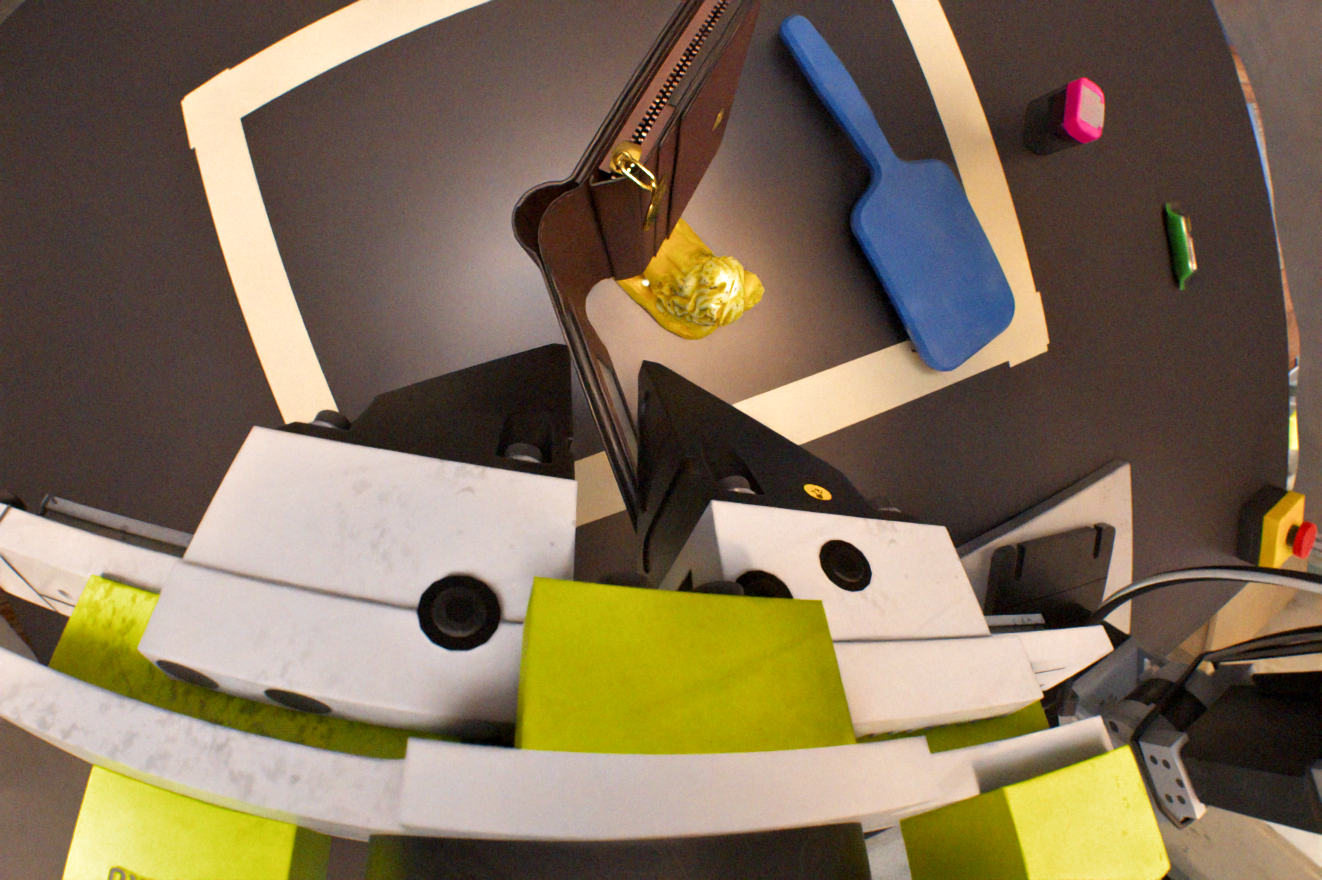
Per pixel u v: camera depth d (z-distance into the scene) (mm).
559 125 288
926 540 78
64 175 249
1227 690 189
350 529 53
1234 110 326
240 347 290
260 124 267
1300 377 384
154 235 269
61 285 263
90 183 254
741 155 301
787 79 295
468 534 58
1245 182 340
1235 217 344
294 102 267
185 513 303
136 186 261
